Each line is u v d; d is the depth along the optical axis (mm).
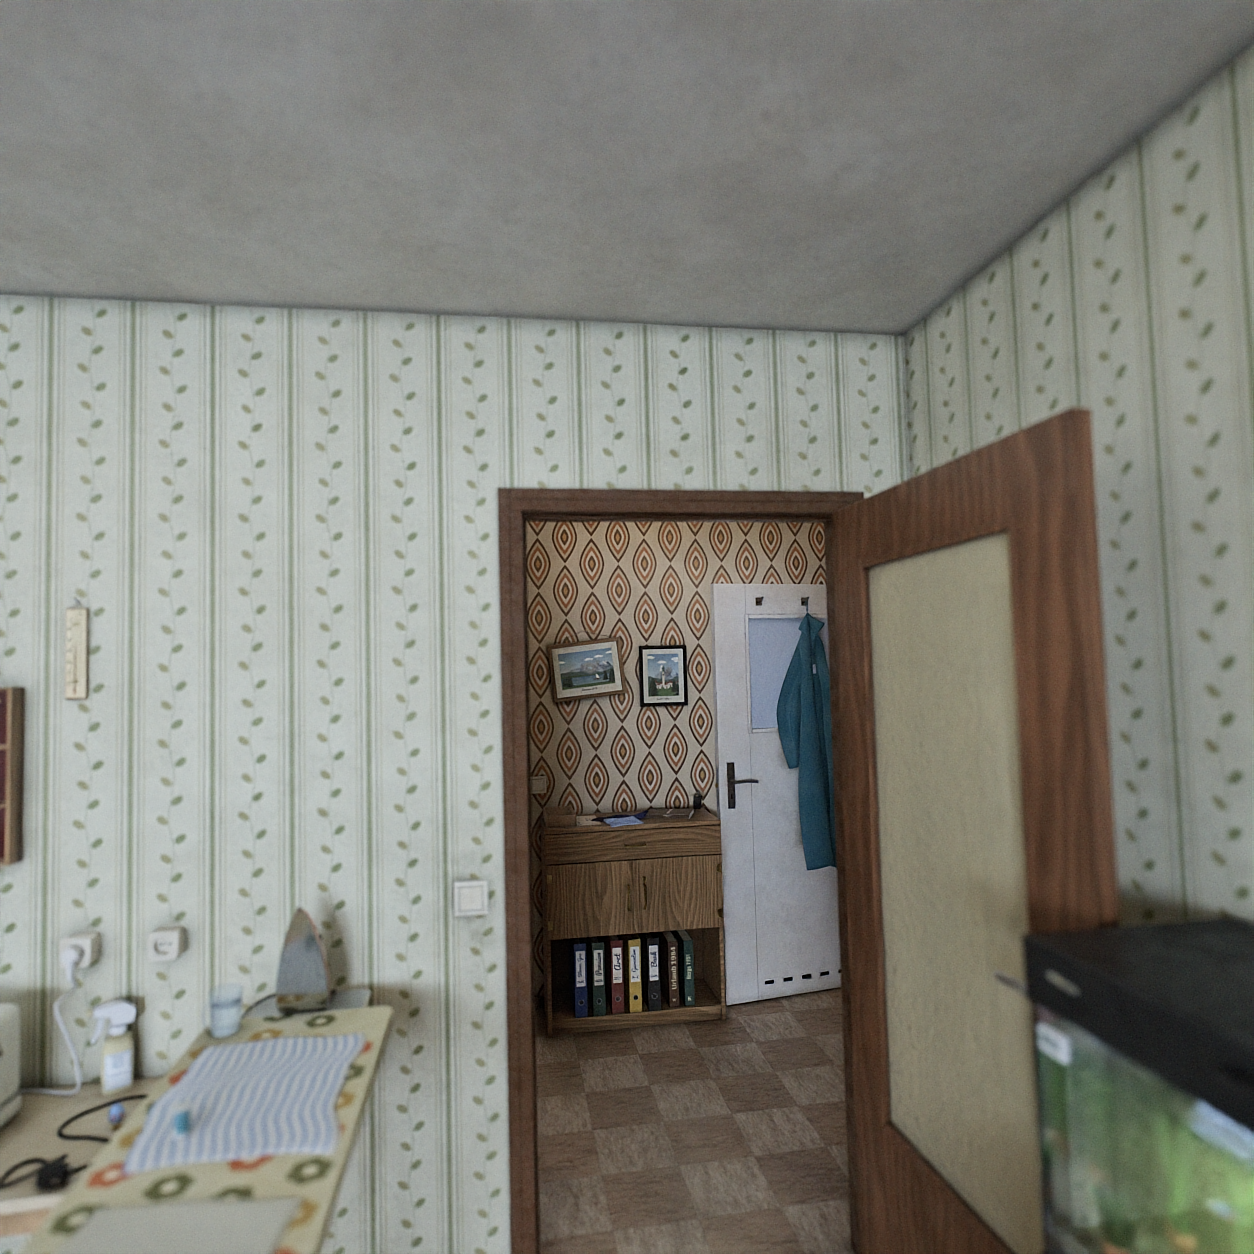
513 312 1988
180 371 1886
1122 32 1145
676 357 2082
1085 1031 1029
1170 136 1320
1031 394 1673
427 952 1904
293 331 1932
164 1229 1034
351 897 1884
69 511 1831
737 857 3762
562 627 3865
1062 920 1295
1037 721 1345
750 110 1286
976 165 1444
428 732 1932
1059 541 1289
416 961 1899
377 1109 1868
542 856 3679
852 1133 2138
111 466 1850
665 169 1433
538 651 3840
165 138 1318
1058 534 1291
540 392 2020
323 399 1934
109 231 1586
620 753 3877
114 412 1858
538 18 1094
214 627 1867
